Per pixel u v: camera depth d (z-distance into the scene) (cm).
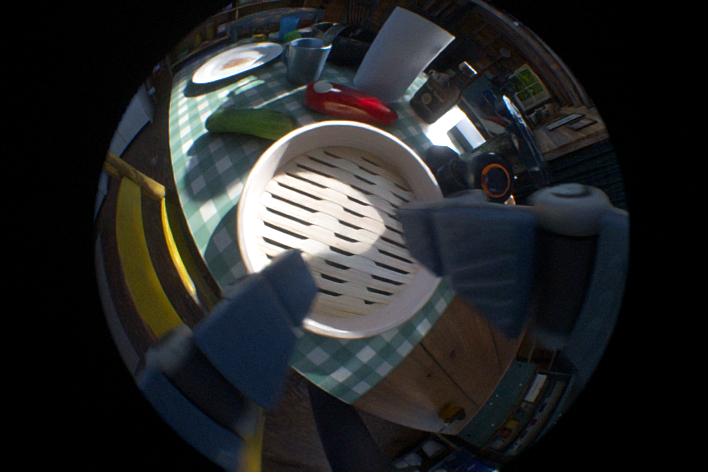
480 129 105.2
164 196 14.6
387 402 21.5
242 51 17.1
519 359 112.8
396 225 24.1
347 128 18.9
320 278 19.5
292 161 19.9
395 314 18.7
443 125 37.1
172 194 16.9
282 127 17.6
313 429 69.0
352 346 21.2
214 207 16.9
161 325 6.4
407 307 19.0
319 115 24.0
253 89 19.7
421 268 23.8
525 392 58.3
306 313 5.5
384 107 24.8
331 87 20.0
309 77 22.1
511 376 93.7
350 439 15.7
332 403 27.6
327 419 22.0
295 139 16.4
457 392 28.3
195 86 13.3
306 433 65.6
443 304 28.0
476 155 15.8
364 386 20.7
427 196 23.9
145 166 42.8
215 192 17.0
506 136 14.8
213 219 16.7
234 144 18.4
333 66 27.2
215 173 17.1
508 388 82.6
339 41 19.6
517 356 115.2
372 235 22.5
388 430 88.7
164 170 55.3
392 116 26.2
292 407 70.0
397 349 23.6
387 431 88.1
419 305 18.4
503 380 98.0
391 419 21.1
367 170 24.0
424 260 5.4
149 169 46.1
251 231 15.5
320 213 20.5
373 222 22.8
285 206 19.0
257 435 5.0
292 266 5.9
